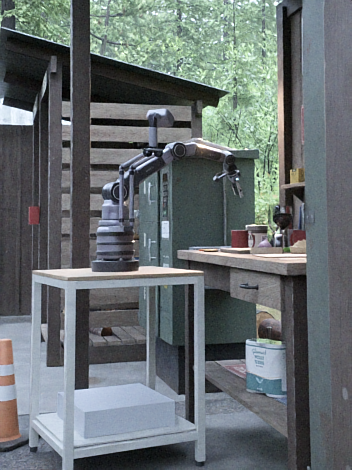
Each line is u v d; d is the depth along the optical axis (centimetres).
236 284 292.1
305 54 226.3
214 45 2012.1
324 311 211.4
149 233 505.2
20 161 874.8
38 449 343.4
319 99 216.0
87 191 374.7
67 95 685.1
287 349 244.5
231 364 369.6
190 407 368.0
